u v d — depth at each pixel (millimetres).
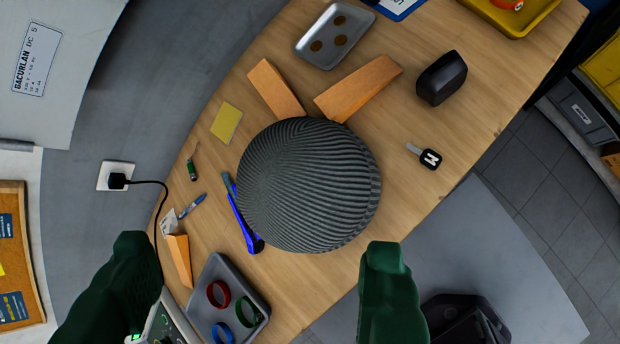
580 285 981
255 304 373
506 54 308
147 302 63
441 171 333
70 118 124
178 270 452
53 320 254
